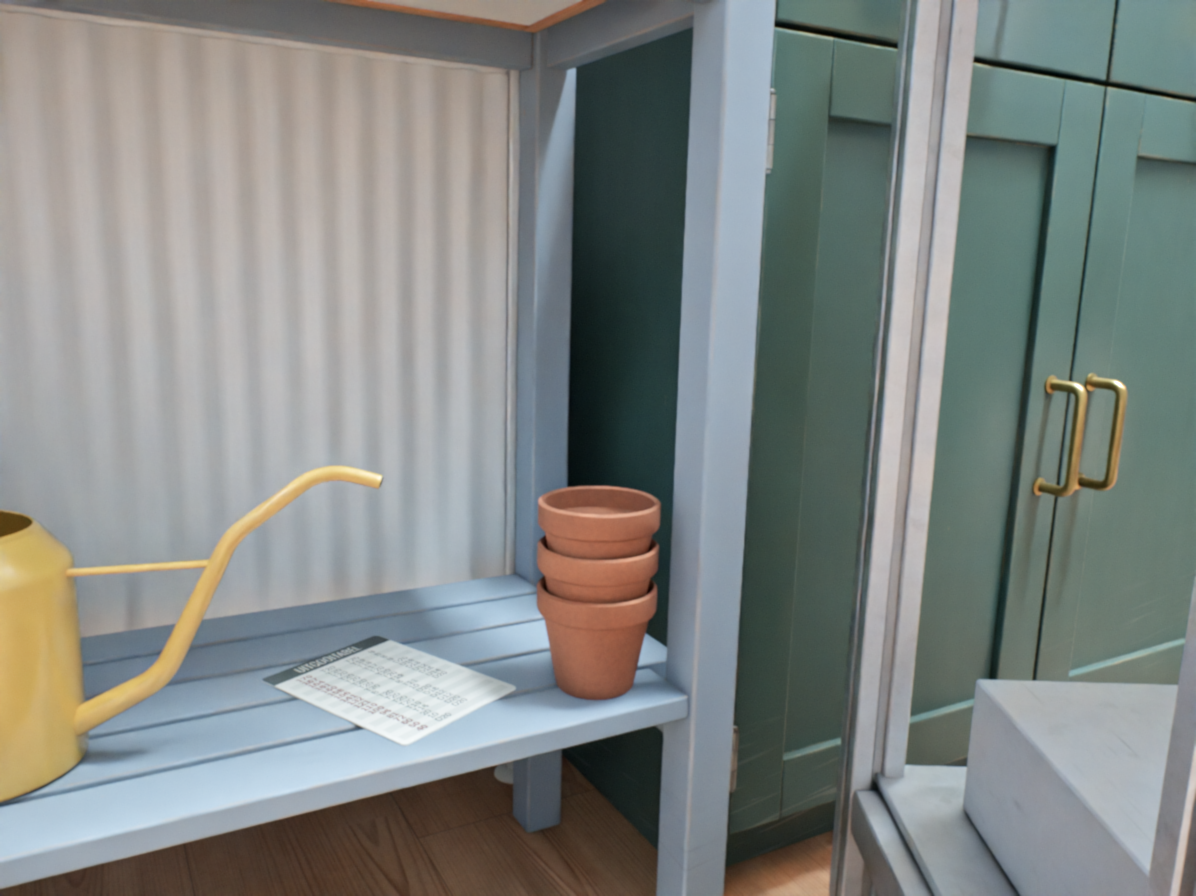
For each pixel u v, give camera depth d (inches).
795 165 27.14
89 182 26.65
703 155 22.75
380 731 22.51
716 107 22.18
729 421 23.74
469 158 31.80
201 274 28.47
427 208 31.45
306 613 29.89
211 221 28.50
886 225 26.75
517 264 33.30
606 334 35.06
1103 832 19.61
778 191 27.01
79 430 27.75
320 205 29.76
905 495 27.32
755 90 22.33
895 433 26.70
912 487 26.99
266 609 31.39
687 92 29.55
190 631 20.48
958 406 32.75
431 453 33.06
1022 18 30.42
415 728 22.70
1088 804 20.32
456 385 33.20
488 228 32.75
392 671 25.77
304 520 31.51
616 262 34.06
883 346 26.72
